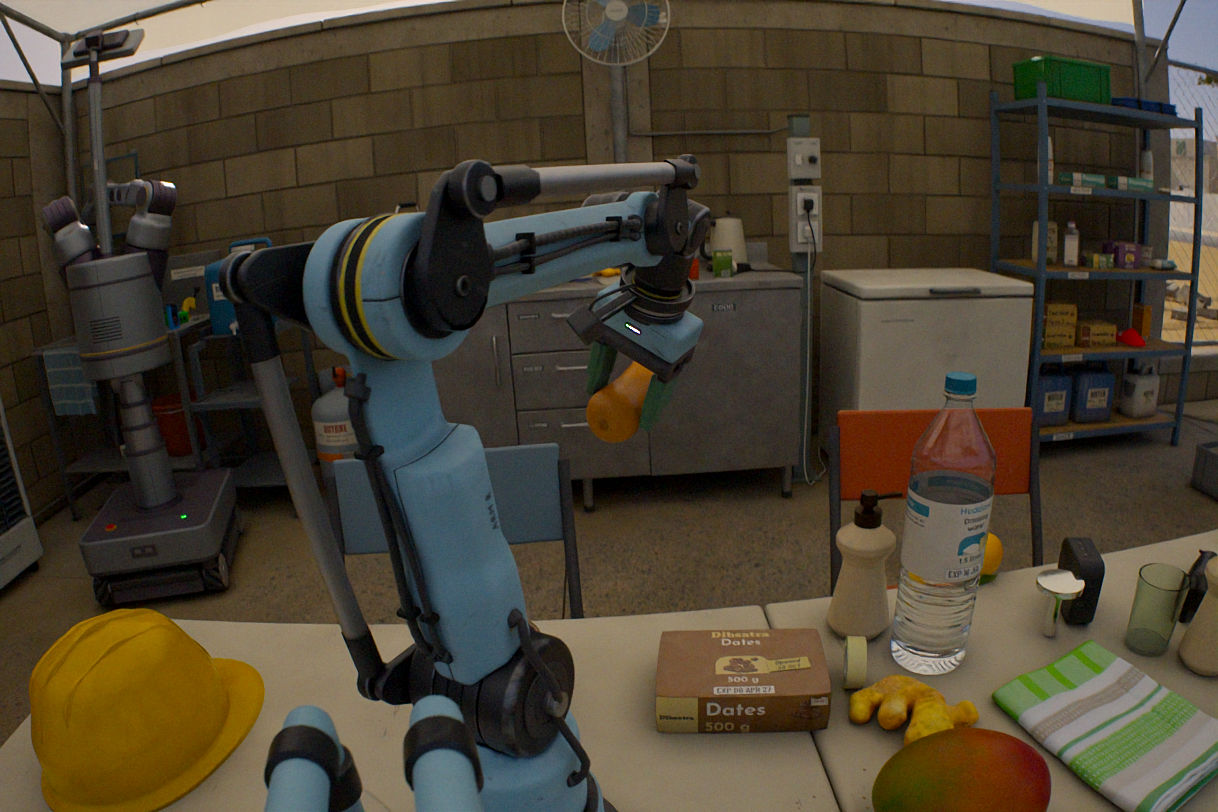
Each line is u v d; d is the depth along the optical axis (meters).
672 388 0.730
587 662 0.778
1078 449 3.189
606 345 0.725
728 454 2.835
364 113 3.097
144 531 2.144
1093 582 0.719
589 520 2.835
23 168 2.677
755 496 2.969
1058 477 2.899
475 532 0.359
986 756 0.460
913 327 2.738
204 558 2.216
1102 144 3.279
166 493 2.347
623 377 0.775
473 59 3.061
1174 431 3.095
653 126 3.193
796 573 2.351
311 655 0.787
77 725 0.492
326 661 0.776
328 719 0.211
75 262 2.028
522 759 0.405
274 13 2.878
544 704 0.402
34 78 2.538
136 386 2.238
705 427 2.798
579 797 0.434
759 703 0.638
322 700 0.706
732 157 3.248
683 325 0.673
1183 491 2.608
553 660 0.415
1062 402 3.089
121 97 2.956
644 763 0.620
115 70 2.893
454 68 3.067
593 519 2.842
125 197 2.179
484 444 2.773
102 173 2.007
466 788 0.174
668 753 0.631
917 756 0.486
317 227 3.238
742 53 3.112
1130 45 3.119
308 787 0.170
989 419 1.290
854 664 0.676
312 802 0.165
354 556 2.586
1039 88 2.604
